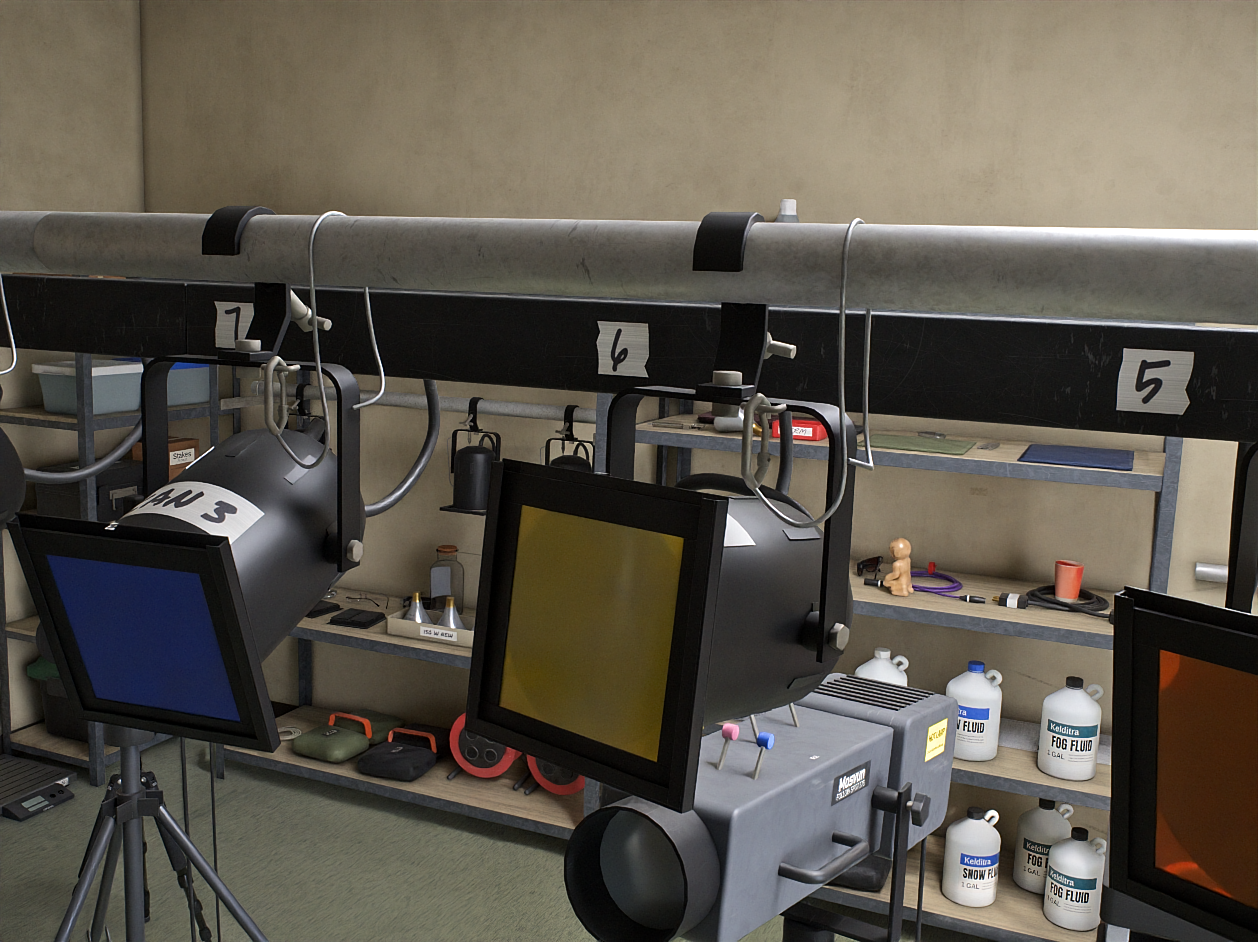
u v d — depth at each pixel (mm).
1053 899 3350
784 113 3788
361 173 4430
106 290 1124
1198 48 3315
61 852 3810
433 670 4583
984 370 821
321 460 844
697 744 631
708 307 894
